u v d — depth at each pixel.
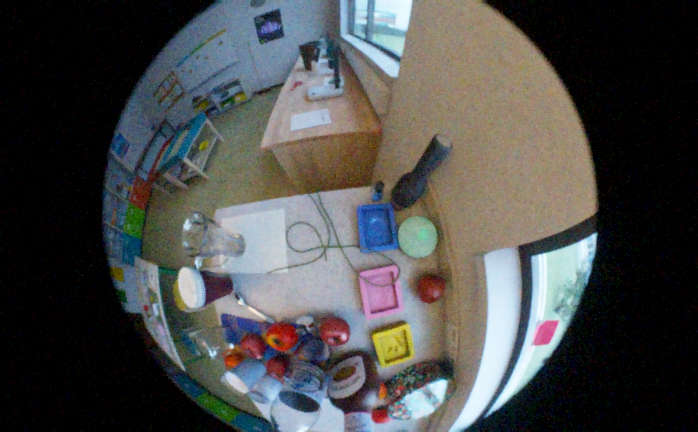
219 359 0.622
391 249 0.313
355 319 0.281
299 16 0.870
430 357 0.228
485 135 0.158
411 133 0.409
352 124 0.655
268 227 0.353
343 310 0.289
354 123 0.658
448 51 0.137
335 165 0.867
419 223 0.299
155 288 0.362
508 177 0.133
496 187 0.161
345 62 1.079
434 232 0.295
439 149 0.164
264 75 1.875
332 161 0.826
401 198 0.295
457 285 0.258
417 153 0.402
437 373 0.162
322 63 0.559
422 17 0.113
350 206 0.376
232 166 1.473
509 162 0.126
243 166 1.465
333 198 0.384
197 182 1.409
